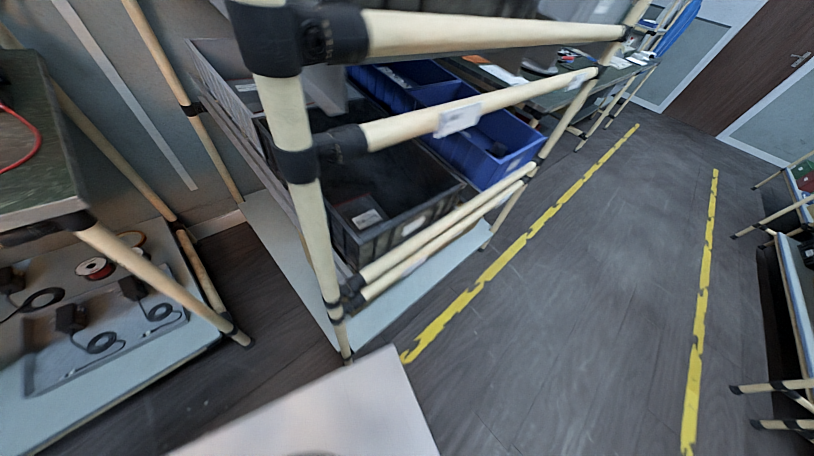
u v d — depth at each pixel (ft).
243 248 3.676
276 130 0.580
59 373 1.979
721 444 3.188
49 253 2.540
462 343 3.389
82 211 1.145
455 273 4.103
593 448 2.897
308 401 1.108
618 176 7.459
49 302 2.265
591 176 7.139
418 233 1.904
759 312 4.868
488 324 3.638
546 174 6.729
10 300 2.180
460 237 3.846
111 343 2.151
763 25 9.780
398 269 1.931
